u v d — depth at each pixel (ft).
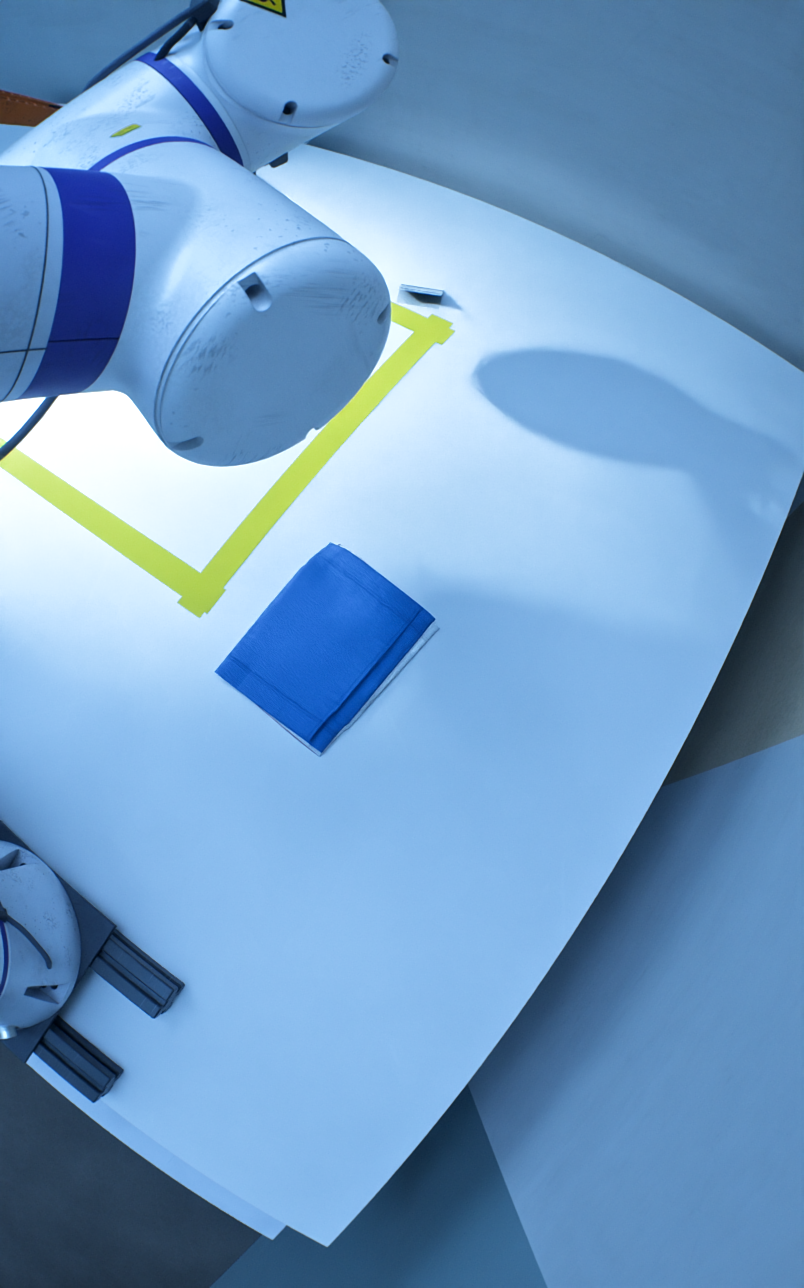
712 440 2.671
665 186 2.500
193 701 2.349
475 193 3.206
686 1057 1.449
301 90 0.794
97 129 0.717
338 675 2.333
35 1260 3.612
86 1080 1.868
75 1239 3.723
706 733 3.143
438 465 2.607
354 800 2.261
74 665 2.383
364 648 2.359
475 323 2.823
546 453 2.629
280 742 2.313
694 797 2.755
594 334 2.822
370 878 2.191
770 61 1.587
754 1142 0.970
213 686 2.364
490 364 2.755
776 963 1.373
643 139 2.328
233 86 0.760
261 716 2.336
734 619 2.444
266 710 2.299
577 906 2.164
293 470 2.598
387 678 2.357
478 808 2.255
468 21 2.151
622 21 1.793
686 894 2.184
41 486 2.595
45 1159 3.939
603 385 2.735
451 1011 2.069
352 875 2.194
